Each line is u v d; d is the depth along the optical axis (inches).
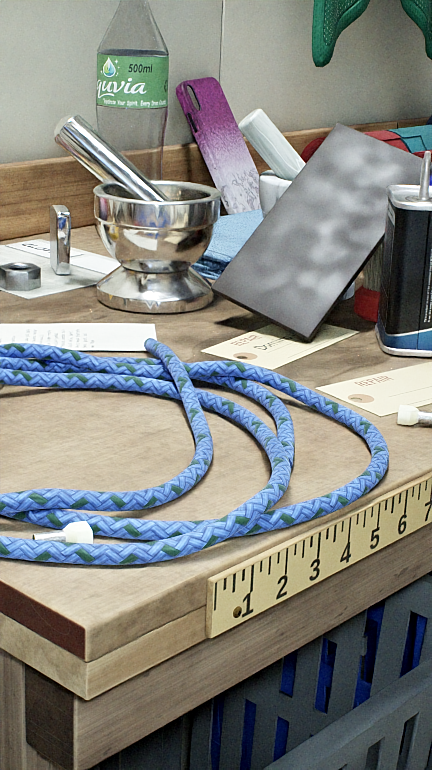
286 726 50.01
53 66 46.52
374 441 27.18
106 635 20.33
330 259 35.86
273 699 45.71
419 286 33.60
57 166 46.97
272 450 25.56
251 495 25.05
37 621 20.85
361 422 28.18
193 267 42.30
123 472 25.90
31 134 46.57
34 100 46.27
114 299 37.54
